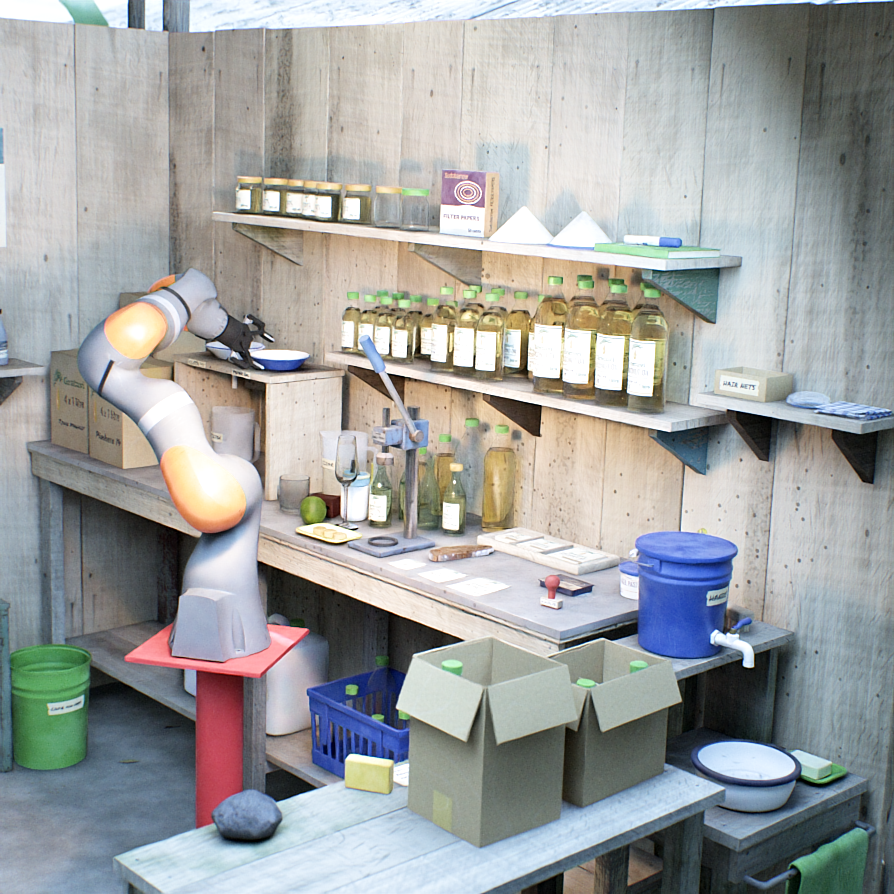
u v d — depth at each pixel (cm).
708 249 333.2
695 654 316.3
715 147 342.5
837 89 317.8
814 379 329.8
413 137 416.8
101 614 518.7
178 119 500.8
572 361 353.6
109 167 492.2
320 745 410.1
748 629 335.6
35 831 419.6
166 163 506.3
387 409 369.0
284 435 420.4
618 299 368.7
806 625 338.3
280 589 486.8
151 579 530.1
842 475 327.2
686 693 357.0
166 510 430.9
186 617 343.8
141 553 525.5
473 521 406.7
